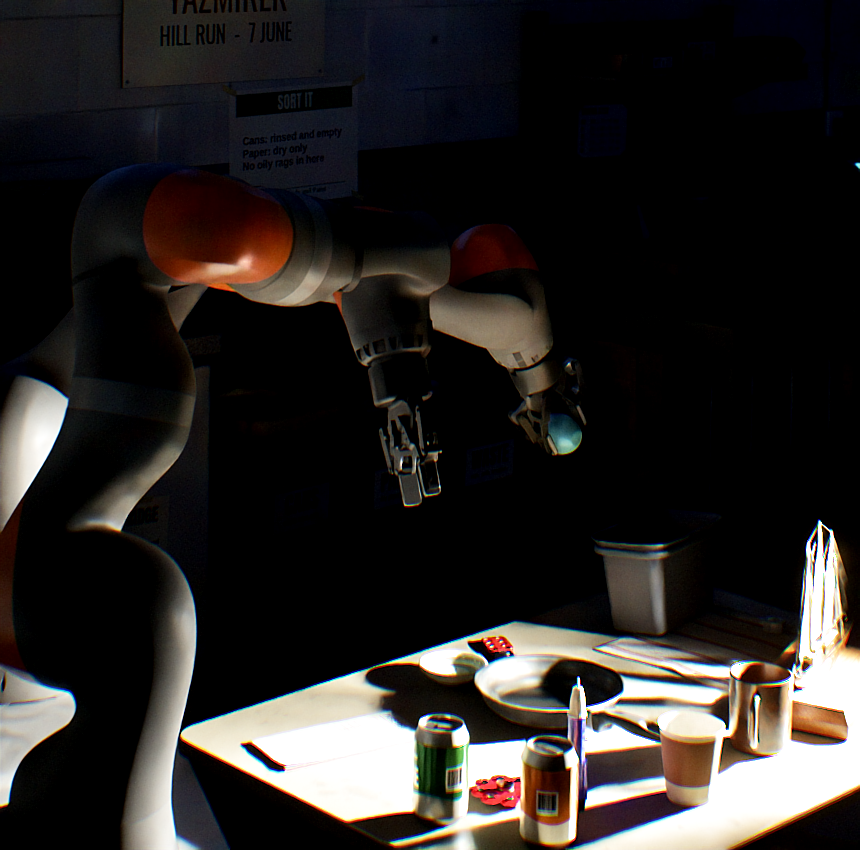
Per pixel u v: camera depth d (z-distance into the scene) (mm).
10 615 2197
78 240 2346
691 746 2531
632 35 6125
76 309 2319
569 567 5786
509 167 5859
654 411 5681
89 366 2264
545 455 6025
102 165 4907
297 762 2638
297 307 5346
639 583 3111
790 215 6314
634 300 6262
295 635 4870
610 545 3126
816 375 6166
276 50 5232
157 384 2251
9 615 2198
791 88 6747
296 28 5273
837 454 6118
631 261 5547
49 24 4785
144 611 2171
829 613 2927
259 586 4786
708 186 6404
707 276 6498
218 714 4700
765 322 6296
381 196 5528
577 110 5972
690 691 2916
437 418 2551
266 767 2633
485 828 2473
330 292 2514
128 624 2163
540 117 5831
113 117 4921
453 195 5713
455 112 5701
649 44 6072
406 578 5107
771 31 6659
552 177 5916
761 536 6106
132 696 2167
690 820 2506
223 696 4806
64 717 2874
